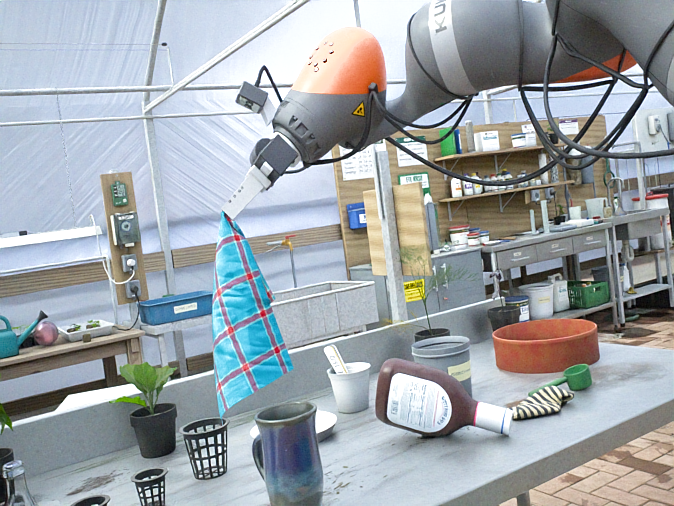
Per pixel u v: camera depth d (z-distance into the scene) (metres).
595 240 5.726
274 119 1.055
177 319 3.803
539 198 5.801
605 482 2.989
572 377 1.360
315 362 1.662
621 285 6.029
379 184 2.435
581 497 2.882
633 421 1.185
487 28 0.928
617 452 3.289
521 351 1.548
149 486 1.064
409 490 1.012
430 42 0.954
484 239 5.387
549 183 6.233
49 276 4.049
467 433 1.217
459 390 1.186
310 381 1.653
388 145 5.299
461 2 0.941
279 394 1.609
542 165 5.978
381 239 2.538
